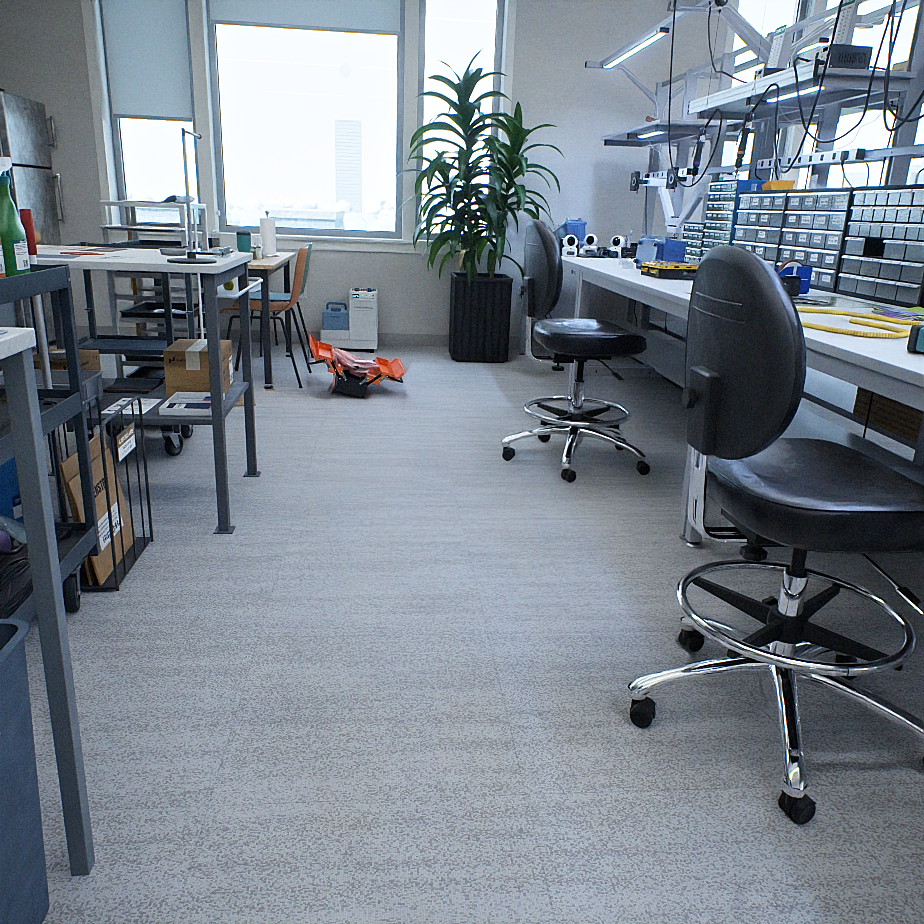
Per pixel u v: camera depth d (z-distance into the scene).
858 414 3.445
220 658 1.978
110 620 2.134
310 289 6.222
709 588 1.874
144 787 1.542
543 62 5.880
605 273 3.772
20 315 5.450
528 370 5.638
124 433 2.313
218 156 6.028
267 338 4.682
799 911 1.326
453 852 1.415
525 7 5.759
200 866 1.366
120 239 5.974
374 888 1.335
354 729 1.731
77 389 2.068
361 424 4.103
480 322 5.738
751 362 1.403
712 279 1.507
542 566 2.554
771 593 2.434
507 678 1.940
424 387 4.988
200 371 2.855
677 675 1.754
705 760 1.678
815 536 1.430
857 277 2.983
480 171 5.621
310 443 3.748
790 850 1.452
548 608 2.287
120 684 1.859
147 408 2.708
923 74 2.967
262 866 1.370
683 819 1.513
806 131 2.684
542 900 1.325
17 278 1.719
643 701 1.781
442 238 5.714
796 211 3.437
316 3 5.730
